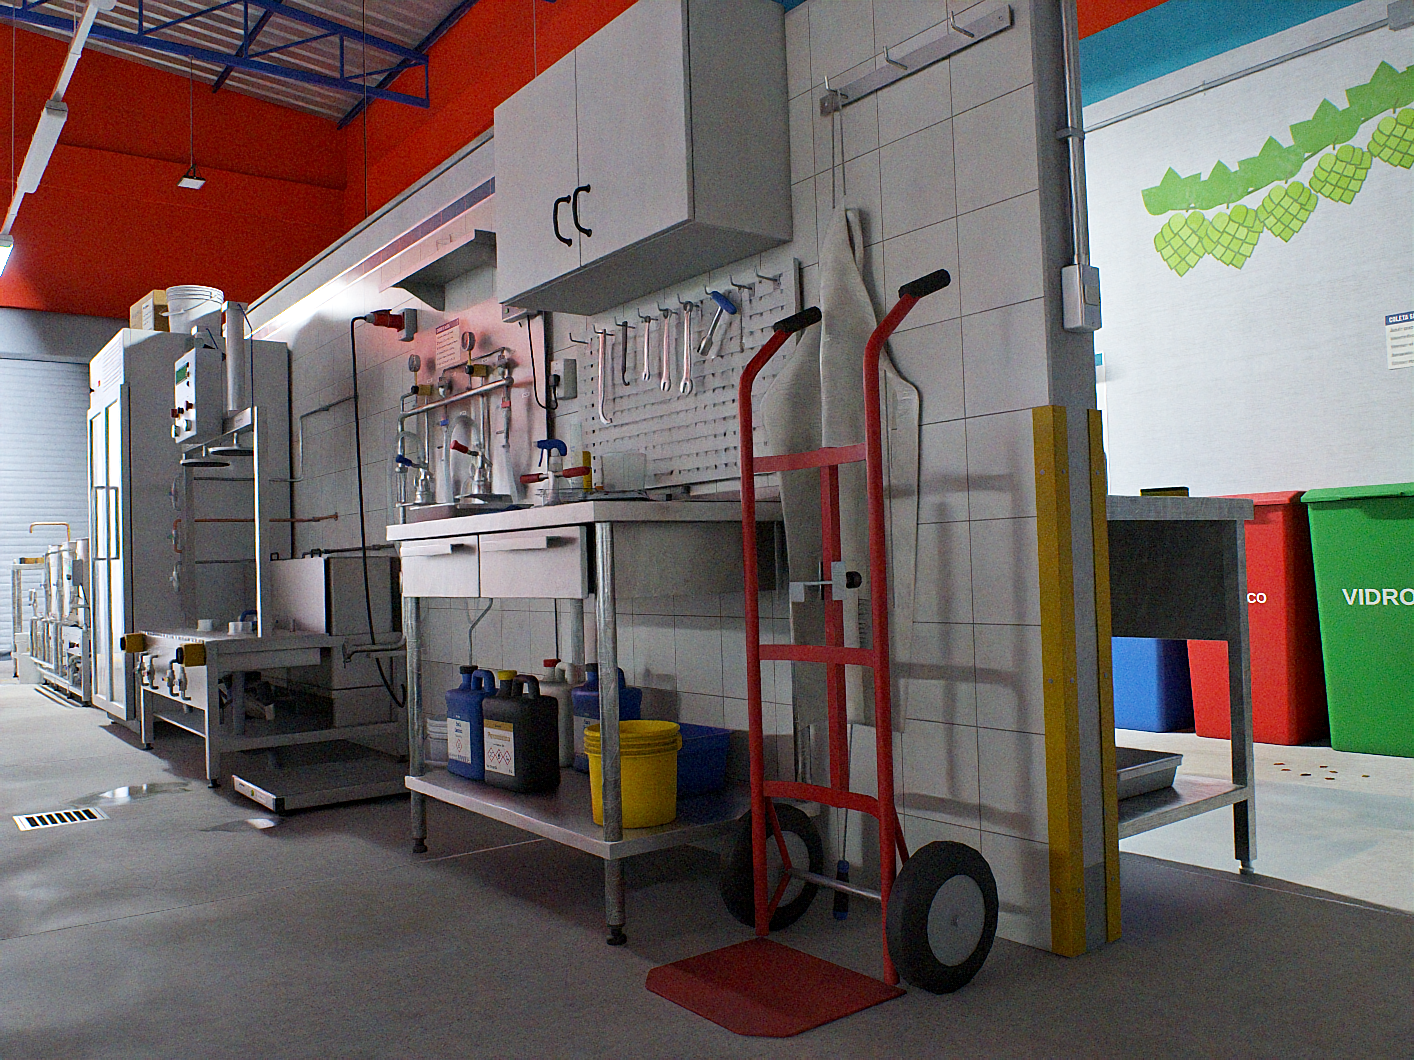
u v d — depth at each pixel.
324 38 11.288
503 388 3.567
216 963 2.117
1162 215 5.022
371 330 4.698
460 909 2.429
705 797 2.568
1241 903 2.277
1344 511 3.850
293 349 5.541
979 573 2.171
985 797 2.162
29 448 11.165
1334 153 4.419
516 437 3.606
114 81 11.804
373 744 4.720
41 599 11.140
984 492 2.159
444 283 4.099
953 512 2.221
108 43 11.509
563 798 2.606
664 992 1.903
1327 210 4.445
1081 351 2.100
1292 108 4.548
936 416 2.253
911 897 1.812
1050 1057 1.612
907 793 2.323
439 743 3.561
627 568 2.268
